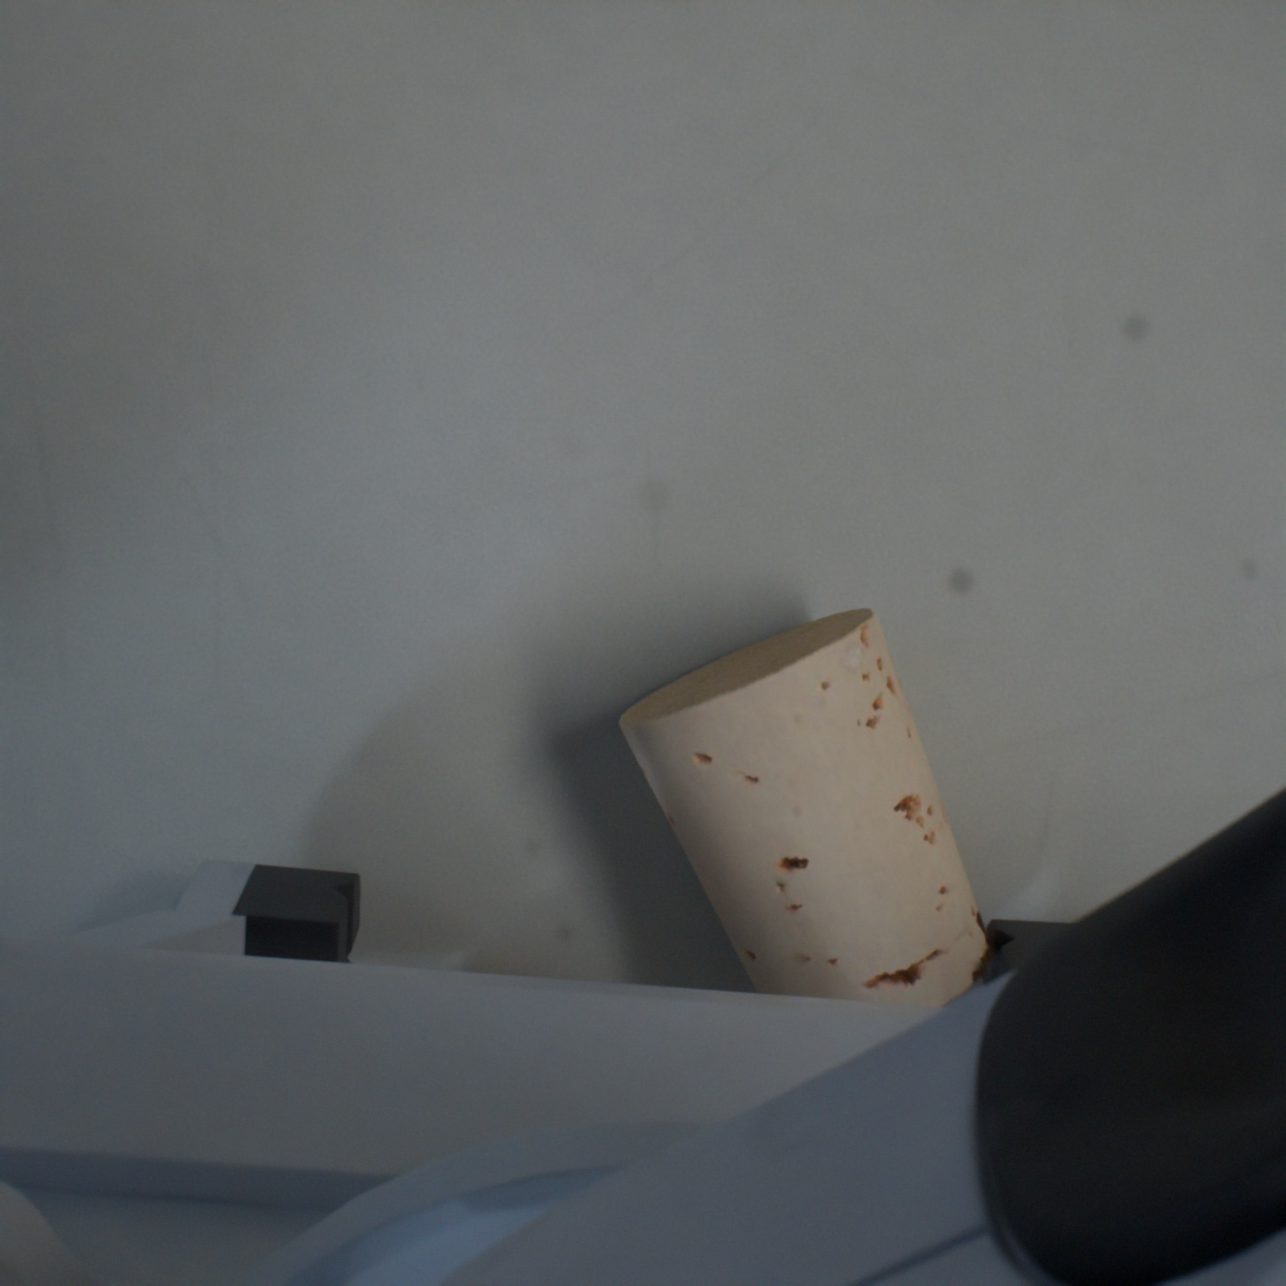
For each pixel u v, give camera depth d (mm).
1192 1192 71
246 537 255
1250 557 253
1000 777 254
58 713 256
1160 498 253
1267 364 253
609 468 254
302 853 256
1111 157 253
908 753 236
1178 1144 74
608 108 254
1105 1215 73
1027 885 254
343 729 255
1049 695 254
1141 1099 78
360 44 254
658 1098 178
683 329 254
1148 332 253
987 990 94
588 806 255
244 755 255
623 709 255
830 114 253
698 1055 185
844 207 254
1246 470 253
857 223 254
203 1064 178
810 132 254
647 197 254
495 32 254
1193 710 254
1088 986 87
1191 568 253
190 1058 179
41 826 256
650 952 255
